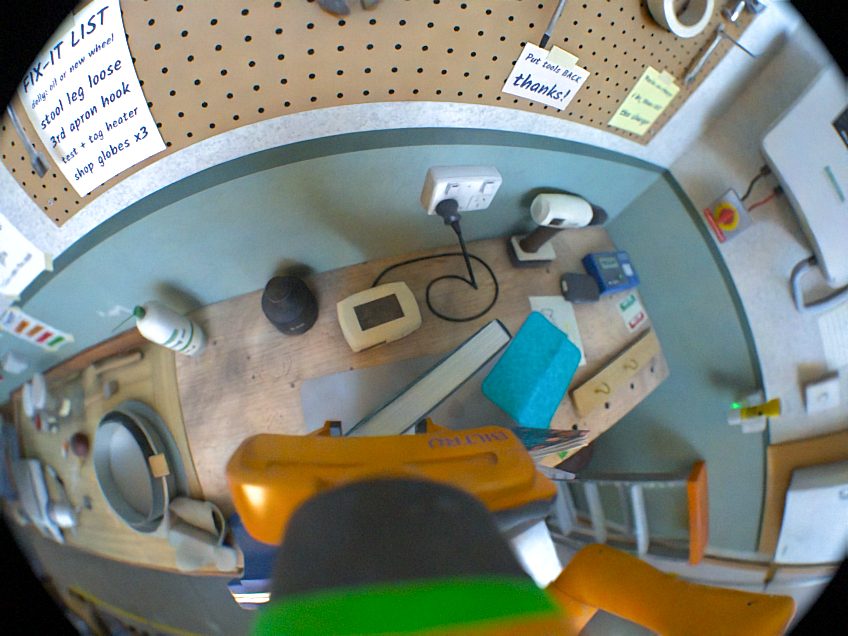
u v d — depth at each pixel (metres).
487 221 0.559
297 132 0.227
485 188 0.384
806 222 0.133
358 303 0.467
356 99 0.200
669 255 0.592
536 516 0.115
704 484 0.470
